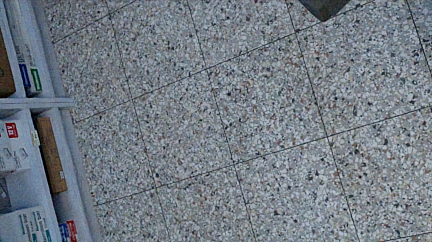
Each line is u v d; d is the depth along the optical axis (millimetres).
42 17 1964
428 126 1350
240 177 1614
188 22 1680
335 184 1473
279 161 1551
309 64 1494
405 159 1380
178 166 1721
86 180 1909
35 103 1778
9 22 1842
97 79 1870
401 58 1375
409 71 1367
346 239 1465
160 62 1738
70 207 1823
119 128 1832
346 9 1438
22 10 1892
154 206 1774
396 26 1377
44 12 1980
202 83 1665
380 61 1400
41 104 1798
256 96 1577
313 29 1484
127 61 1803
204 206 1680
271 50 1548
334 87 1463
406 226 1386
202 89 1666
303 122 1510
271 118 1557
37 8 1956
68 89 1938
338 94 1458
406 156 1379
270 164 1565
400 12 1371
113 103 1840
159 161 1756
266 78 1559
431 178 1352
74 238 1794
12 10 1868
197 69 1671
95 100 1878
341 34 1447
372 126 1418
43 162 1806
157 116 1753
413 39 1359
